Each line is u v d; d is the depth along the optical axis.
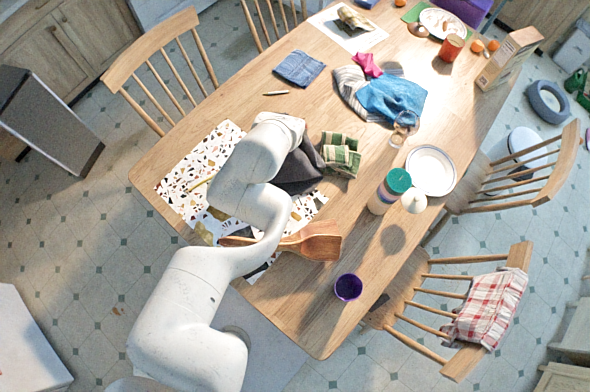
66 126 1.398
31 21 1.212
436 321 1.470
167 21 0.909
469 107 1.004
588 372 0.992
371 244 0.848
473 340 0.633
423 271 1.116
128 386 0.318
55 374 1.207
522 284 0.632
